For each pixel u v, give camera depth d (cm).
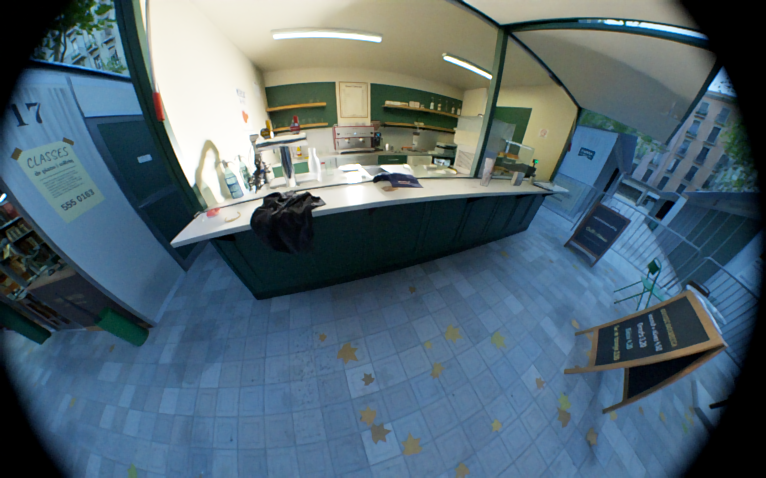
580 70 42.1
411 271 161.7
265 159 187.2
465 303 129.4
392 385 82.5
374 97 236.4
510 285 141.2
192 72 45.9
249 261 100.8
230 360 83.1
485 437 51.0
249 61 113.6
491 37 78.2
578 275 141.5
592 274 138.9
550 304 116.3
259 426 55.2
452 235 158.0
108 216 52.6
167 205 122.9
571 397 51.3
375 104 245.3
